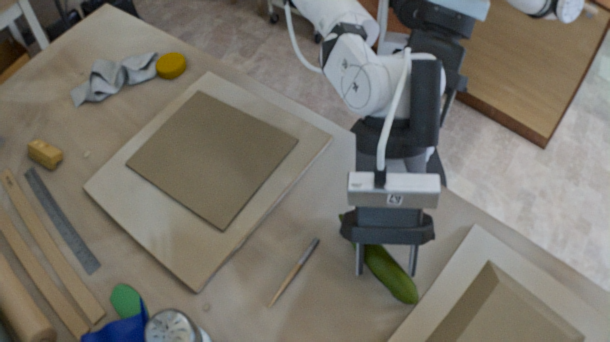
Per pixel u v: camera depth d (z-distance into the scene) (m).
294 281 0.588
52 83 0.872
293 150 0.703
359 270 0.565
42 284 0.584
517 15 1.412
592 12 1.106
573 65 1.369
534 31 1.404
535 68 1.515
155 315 0.467
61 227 0.650
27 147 0.762
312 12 0.529
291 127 0.731
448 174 1.713
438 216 0.634
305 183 0.681
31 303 0.529
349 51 0.450
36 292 0.581
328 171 0.692
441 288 0.555
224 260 0.601
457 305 0.535
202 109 0.756
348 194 0.406
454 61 0.563
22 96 0.858
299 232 0.632
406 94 0.456
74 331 0.540
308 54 2.175
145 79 0.834
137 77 0.825
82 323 0.548
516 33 1.471
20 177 0.718
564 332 0.472
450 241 0.608
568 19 0.631
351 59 0.450
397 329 0.527
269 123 0.739
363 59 0.439
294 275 0.586
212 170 0.678
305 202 0.661
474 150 1.777
